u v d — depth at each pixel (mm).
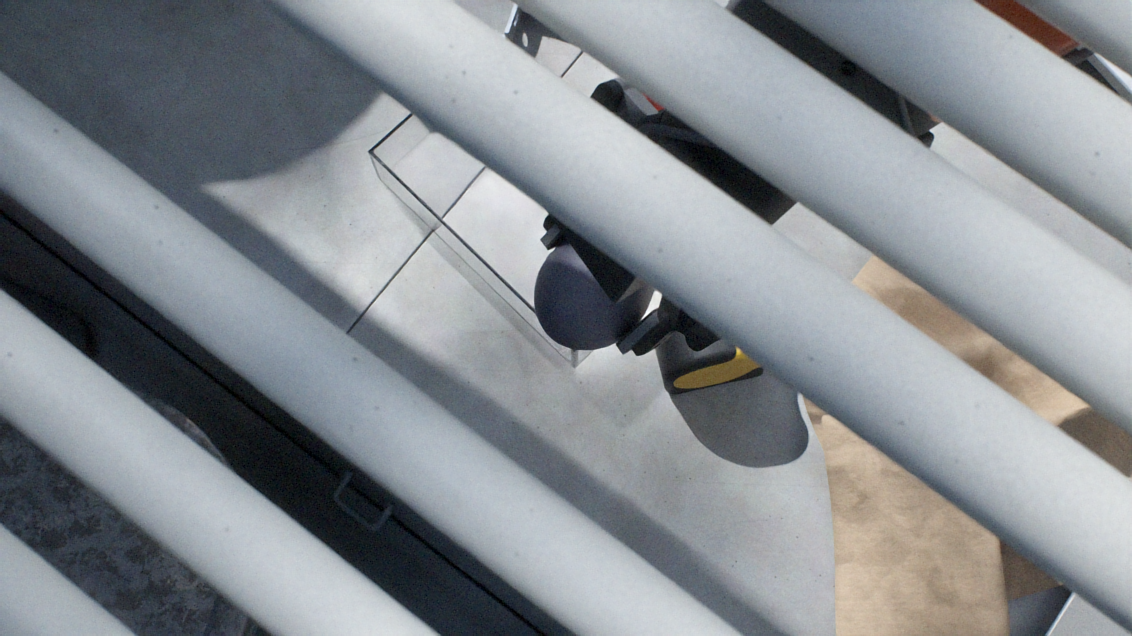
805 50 668
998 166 1192
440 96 479
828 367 455
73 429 454
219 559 445
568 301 843
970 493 450
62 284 1714
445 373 1149
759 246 462
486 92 474
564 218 479
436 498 451
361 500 1652
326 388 457
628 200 466
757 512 1123
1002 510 447
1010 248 461
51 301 1688
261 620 446
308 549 448
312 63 1214
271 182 1188
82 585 1258
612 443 1136
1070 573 446
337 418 456
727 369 1103
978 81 478
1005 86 476
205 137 1198
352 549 1639
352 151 1195
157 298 470
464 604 1624
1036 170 481
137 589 1257
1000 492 446
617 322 850
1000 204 468
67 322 1679
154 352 1694
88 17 1224
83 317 1704
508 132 473
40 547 1266
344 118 1202
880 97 666
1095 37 494
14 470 1282
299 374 458
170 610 1253
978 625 1045
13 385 457
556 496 456
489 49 479
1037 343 462
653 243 465
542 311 854
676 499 1125
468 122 478
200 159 1193
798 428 1139
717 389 1147
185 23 1223
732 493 1126
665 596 443
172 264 466
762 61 477
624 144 471
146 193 477
